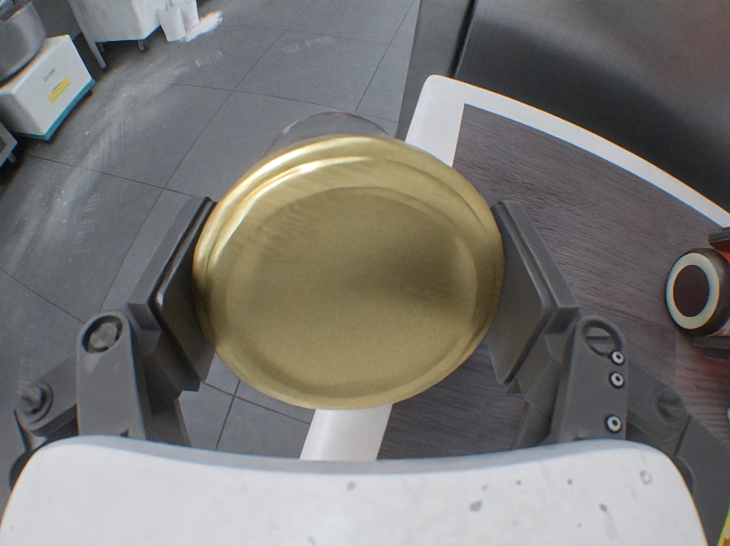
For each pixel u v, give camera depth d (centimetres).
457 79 42.6
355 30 173.5
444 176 6.8
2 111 111.5
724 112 26.9
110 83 154.1
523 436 6.6
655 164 40.4
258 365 8.4
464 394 20.4
